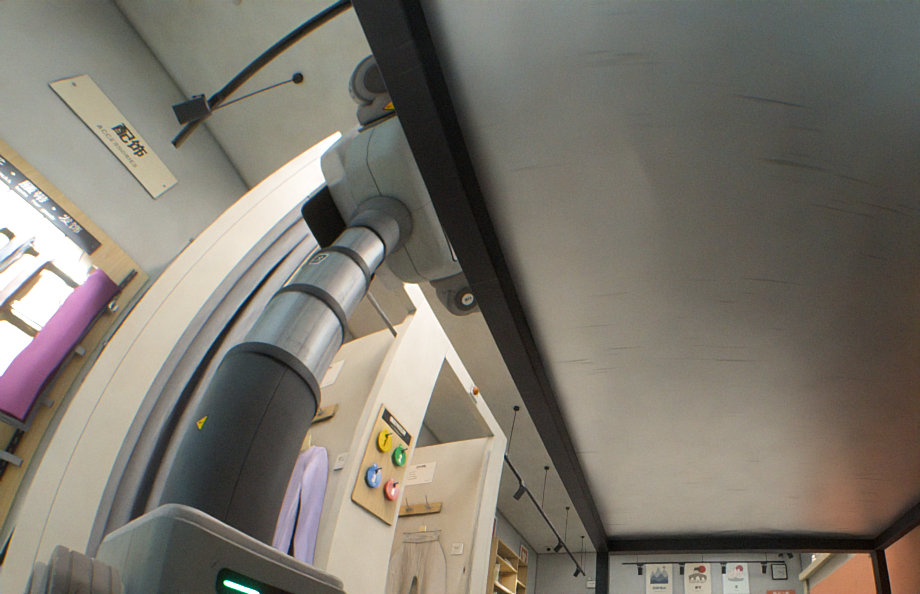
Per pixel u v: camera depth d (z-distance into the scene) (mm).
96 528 259
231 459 228
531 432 3986
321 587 298
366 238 346
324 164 244
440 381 3062
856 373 458
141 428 356
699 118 166
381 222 358
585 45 92
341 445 1436
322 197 296
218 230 298
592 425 596
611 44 94
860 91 108
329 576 314
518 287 339
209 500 210
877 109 120
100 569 77
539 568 7693
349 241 325
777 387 504
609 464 711
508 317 346
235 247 393
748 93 137
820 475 736
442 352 1795
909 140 139
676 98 148
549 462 4596
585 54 101
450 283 642
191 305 347
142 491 438
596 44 92
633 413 570
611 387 511
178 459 186
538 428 545
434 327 1667
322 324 311
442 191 191
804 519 944
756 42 86
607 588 1050
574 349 438
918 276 289
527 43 82
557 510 5906
